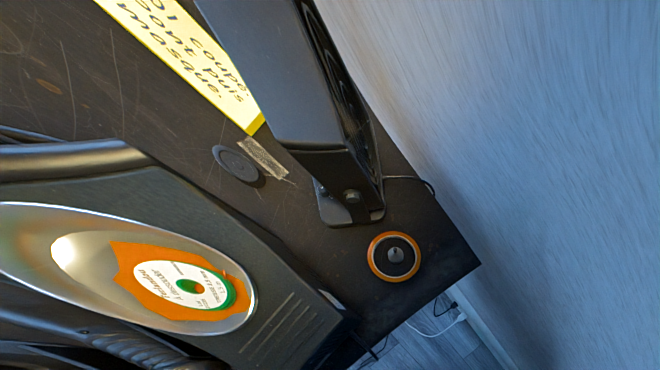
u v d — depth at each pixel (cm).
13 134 22.9
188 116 25.1
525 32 19.0
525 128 25.3
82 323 18.5
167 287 16.9
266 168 27.4
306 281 22.5
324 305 23.7
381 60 34.5
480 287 83.4
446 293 110.9
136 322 16.9
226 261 18.6
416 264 39.2
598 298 41.2
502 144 29.8
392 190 35.2
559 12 17.0
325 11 38.6
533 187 32.8
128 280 17.1
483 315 105.8
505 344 112.2
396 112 40.6
